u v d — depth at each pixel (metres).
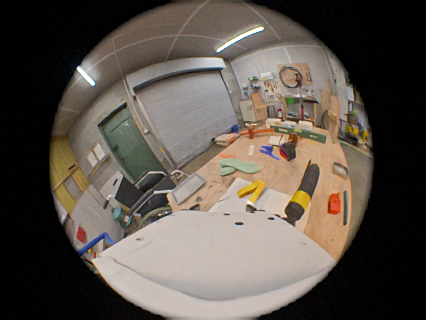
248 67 1.920
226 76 2.284
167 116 1.746
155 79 1.176
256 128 0.587
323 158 0.212
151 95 1.389
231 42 0.957
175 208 0.341
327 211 0.090
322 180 0.165
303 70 0.751
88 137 0.702
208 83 2.031
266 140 0.494
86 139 0.668
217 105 2.387
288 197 0.209
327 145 0.232
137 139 1.636
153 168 2.034
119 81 0.797
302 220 0.134
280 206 0.203
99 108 0.725
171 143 1.962
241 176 0.362
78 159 0.539
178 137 2.022
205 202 0.324
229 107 2.642
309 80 0.807
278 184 0.262
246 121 3.207
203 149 2.473
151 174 2.037
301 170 0.249
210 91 2.140
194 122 2.156
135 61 0.648
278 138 0.419
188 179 0.450
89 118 0.601
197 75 1.785
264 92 2.232
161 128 1.744
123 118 1.288
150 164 1.983
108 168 1.197
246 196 0.283
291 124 0.452
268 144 0.457
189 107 1.969
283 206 0.198
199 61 1.416
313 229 0.093
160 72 1.107
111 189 1.240
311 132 0.303
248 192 0.274
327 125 1.000
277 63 1.183
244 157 0.449
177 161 2.145
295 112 1.764
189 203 0.343
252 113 2.721
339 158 0.142
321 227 0.077
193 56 1.470
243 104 2.745
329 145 0.222
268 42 0.747
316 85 0.736
